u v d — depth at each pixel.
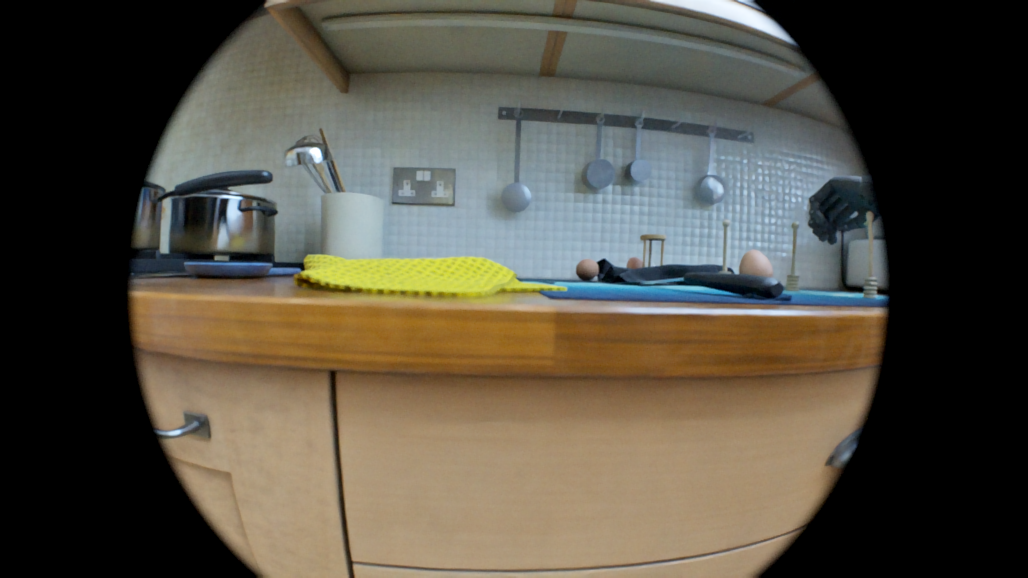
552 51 0.656
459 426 0.193
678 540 0.204
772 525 0.207
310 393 0.189
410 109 0.750
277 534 0.194
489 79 0.751
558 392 0.194
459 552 0.199
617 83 0.761
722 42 0.562
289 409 0.189
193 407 0.187
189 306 0.166
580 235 0.783
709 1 0.436
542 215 0.777
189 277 0.359
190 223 0.485
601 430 0.196
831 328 0.180
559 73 0.738
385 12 0.536
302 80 0.734
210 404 0.187
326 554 0.196
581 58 0.674
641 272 0.509
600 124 0.741
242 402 0.188
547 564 0.202
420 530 0.197
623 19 0.542
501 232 0.776
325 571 0.197
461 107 0.754
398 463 0.193
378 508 0.195
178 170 0.735
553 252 0.784
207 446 0.189
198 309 0.166
